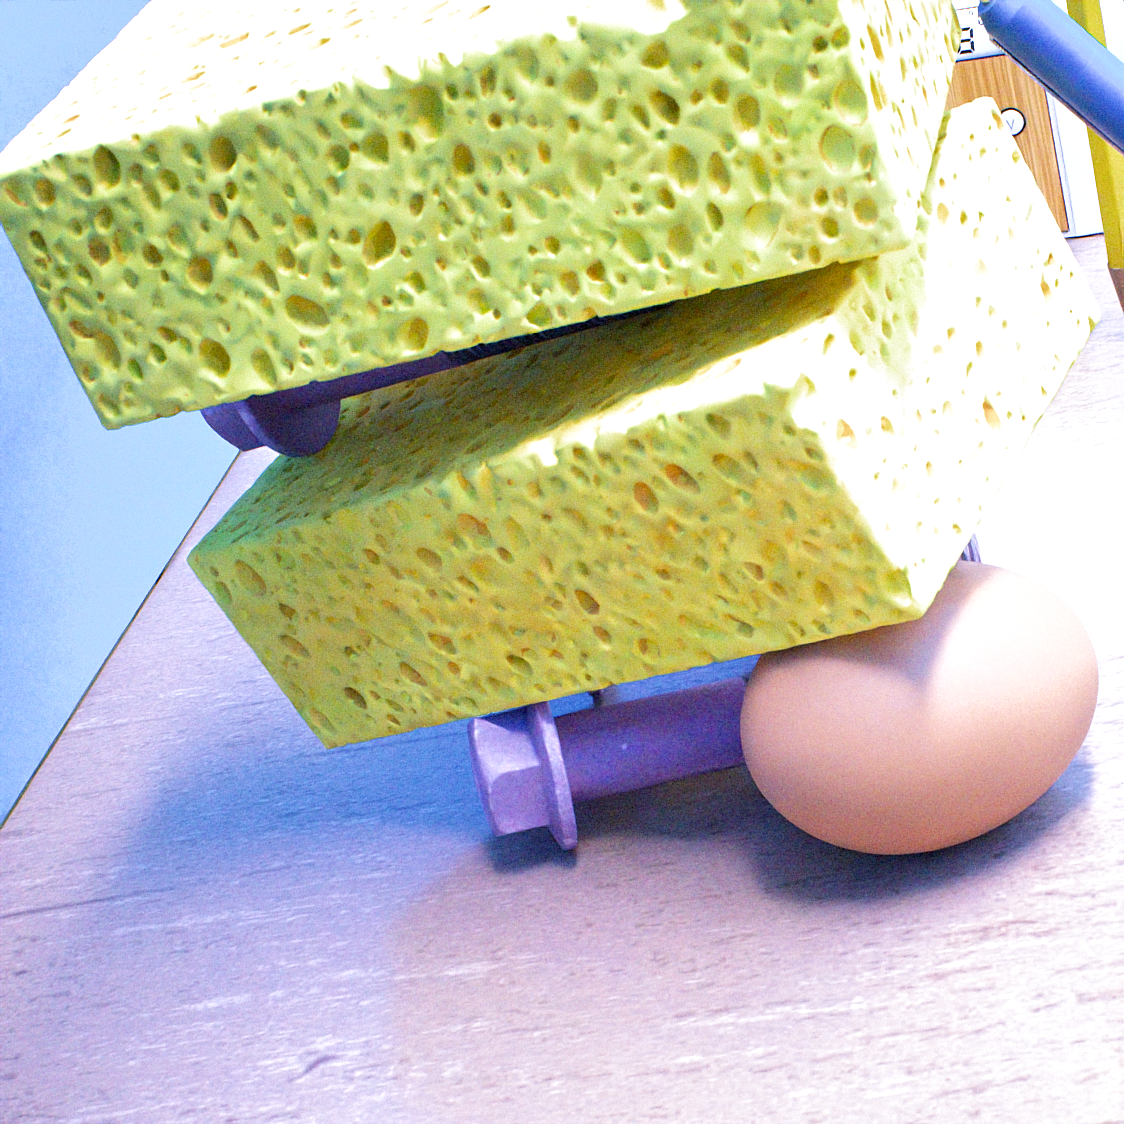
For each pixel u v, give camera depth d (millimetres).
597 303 342
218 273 345
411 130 330
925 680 360
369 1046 374
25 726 470
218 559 397
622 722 402
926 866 385
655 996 370
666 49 321
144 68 361
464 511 369
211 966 402
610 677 381
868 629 355
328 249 341
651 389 352
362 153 333
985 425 369
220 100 334
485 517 368
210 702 482
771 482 343
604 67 322
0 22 497
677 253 337
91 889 430
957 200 371
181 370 355
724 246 335
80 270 348
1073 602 446
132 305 349
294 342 350
